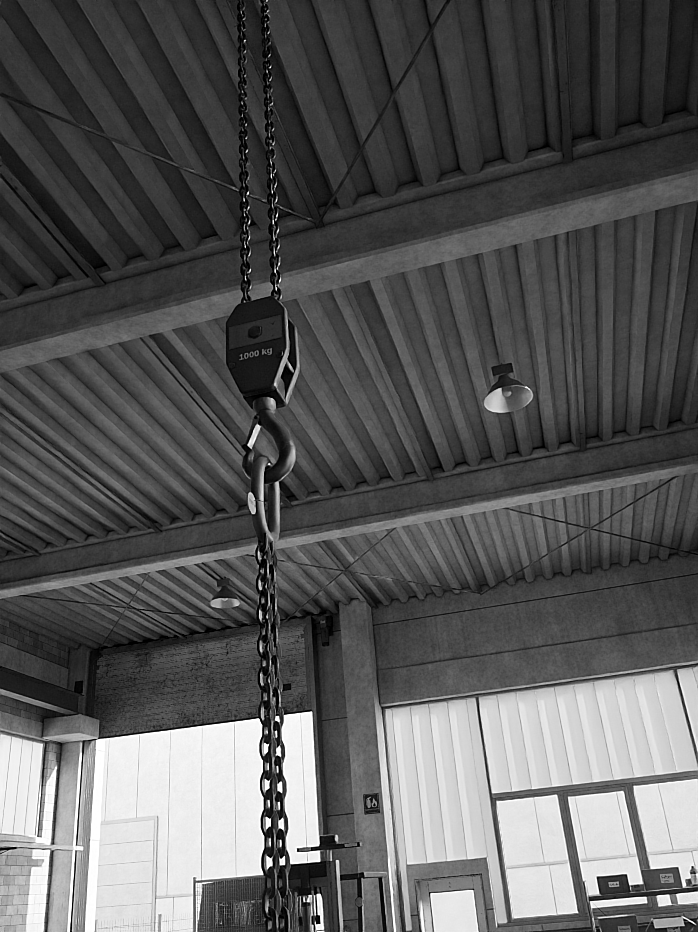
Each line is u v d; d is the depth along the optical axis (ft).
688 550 37.894
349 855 36.860
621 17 14.233
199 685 41.764
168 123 15.237
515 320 21.787
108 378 22.554
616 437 27.647
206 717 40.896
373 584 38.718
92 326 18.153
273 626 4.018
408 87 14.920
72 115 15.175
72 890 38.803
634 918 26.046
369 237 17.269
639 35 14.569
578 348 22.586
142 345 21.136
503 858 35.288
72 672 43.850
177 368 22.118
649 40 14.468
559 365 23.852
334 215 17.590
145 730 41.498
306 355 22.256
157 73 14.547
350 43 14.146
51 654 42.875
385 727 39.218
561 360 23.630
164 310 17.845
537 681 37.802
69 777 41.221
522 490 27.815
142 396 23.656
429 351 22.745
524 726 37.551
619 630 37.947
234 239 18.000
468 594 40.724
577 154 16.580
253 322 4.738
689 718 35.779
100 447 25.559
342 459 27.972
